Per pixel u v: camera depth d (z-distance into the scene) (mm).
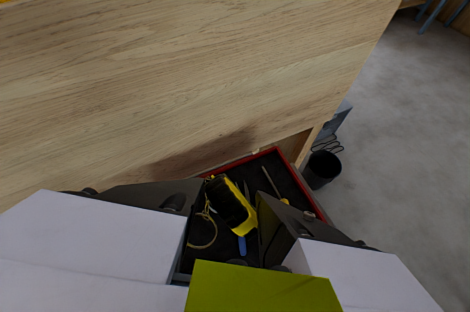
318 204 452
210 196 101
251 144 642
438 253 1209
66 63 246
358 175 1499
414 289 54
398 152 1595
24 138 302
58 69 248
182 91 359
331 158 1322
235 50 335
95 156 400
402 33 2533
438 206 1360
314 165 1477
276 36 345
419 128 1717
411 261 1192
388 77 2077
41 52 225
